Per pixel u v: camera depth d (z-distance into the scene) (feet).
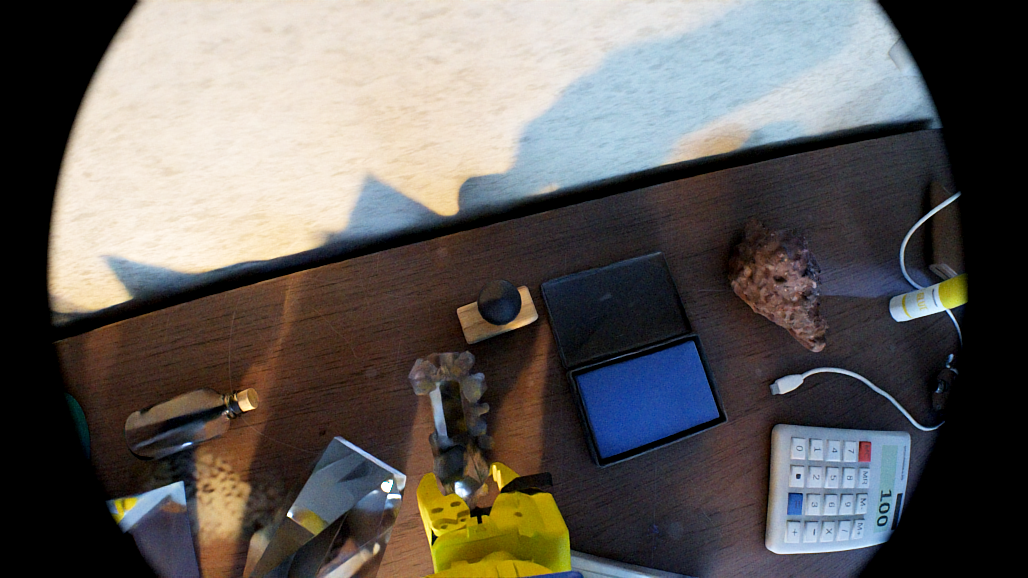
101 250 0.764
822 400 1.036
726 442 0.996
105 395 0.931
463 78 0.656
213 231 0.859
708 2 0.617
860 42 0.803
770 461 0.980
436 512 0.638
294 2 0.441
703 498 0.956
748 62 0.808
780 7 0.656
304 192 0.833
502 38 0.596
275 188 0.787
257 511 0.892
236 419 0.946
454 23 0.545
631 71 0.752
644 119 0.937
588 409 0.958
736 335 1.072
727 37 0.715
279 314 1.021
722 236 1.148
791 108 1.067
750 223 1.059
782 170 1.224
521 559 0.582
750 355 1.059
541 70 0.688
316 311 1.029
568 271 1.094
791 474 0.934
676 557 0.916
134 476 0.884
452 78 0.649
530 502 0.659
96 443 0.892
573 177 1.136
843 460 0.942
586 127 0.905
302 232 0.995
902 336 1.099
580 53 0.671
